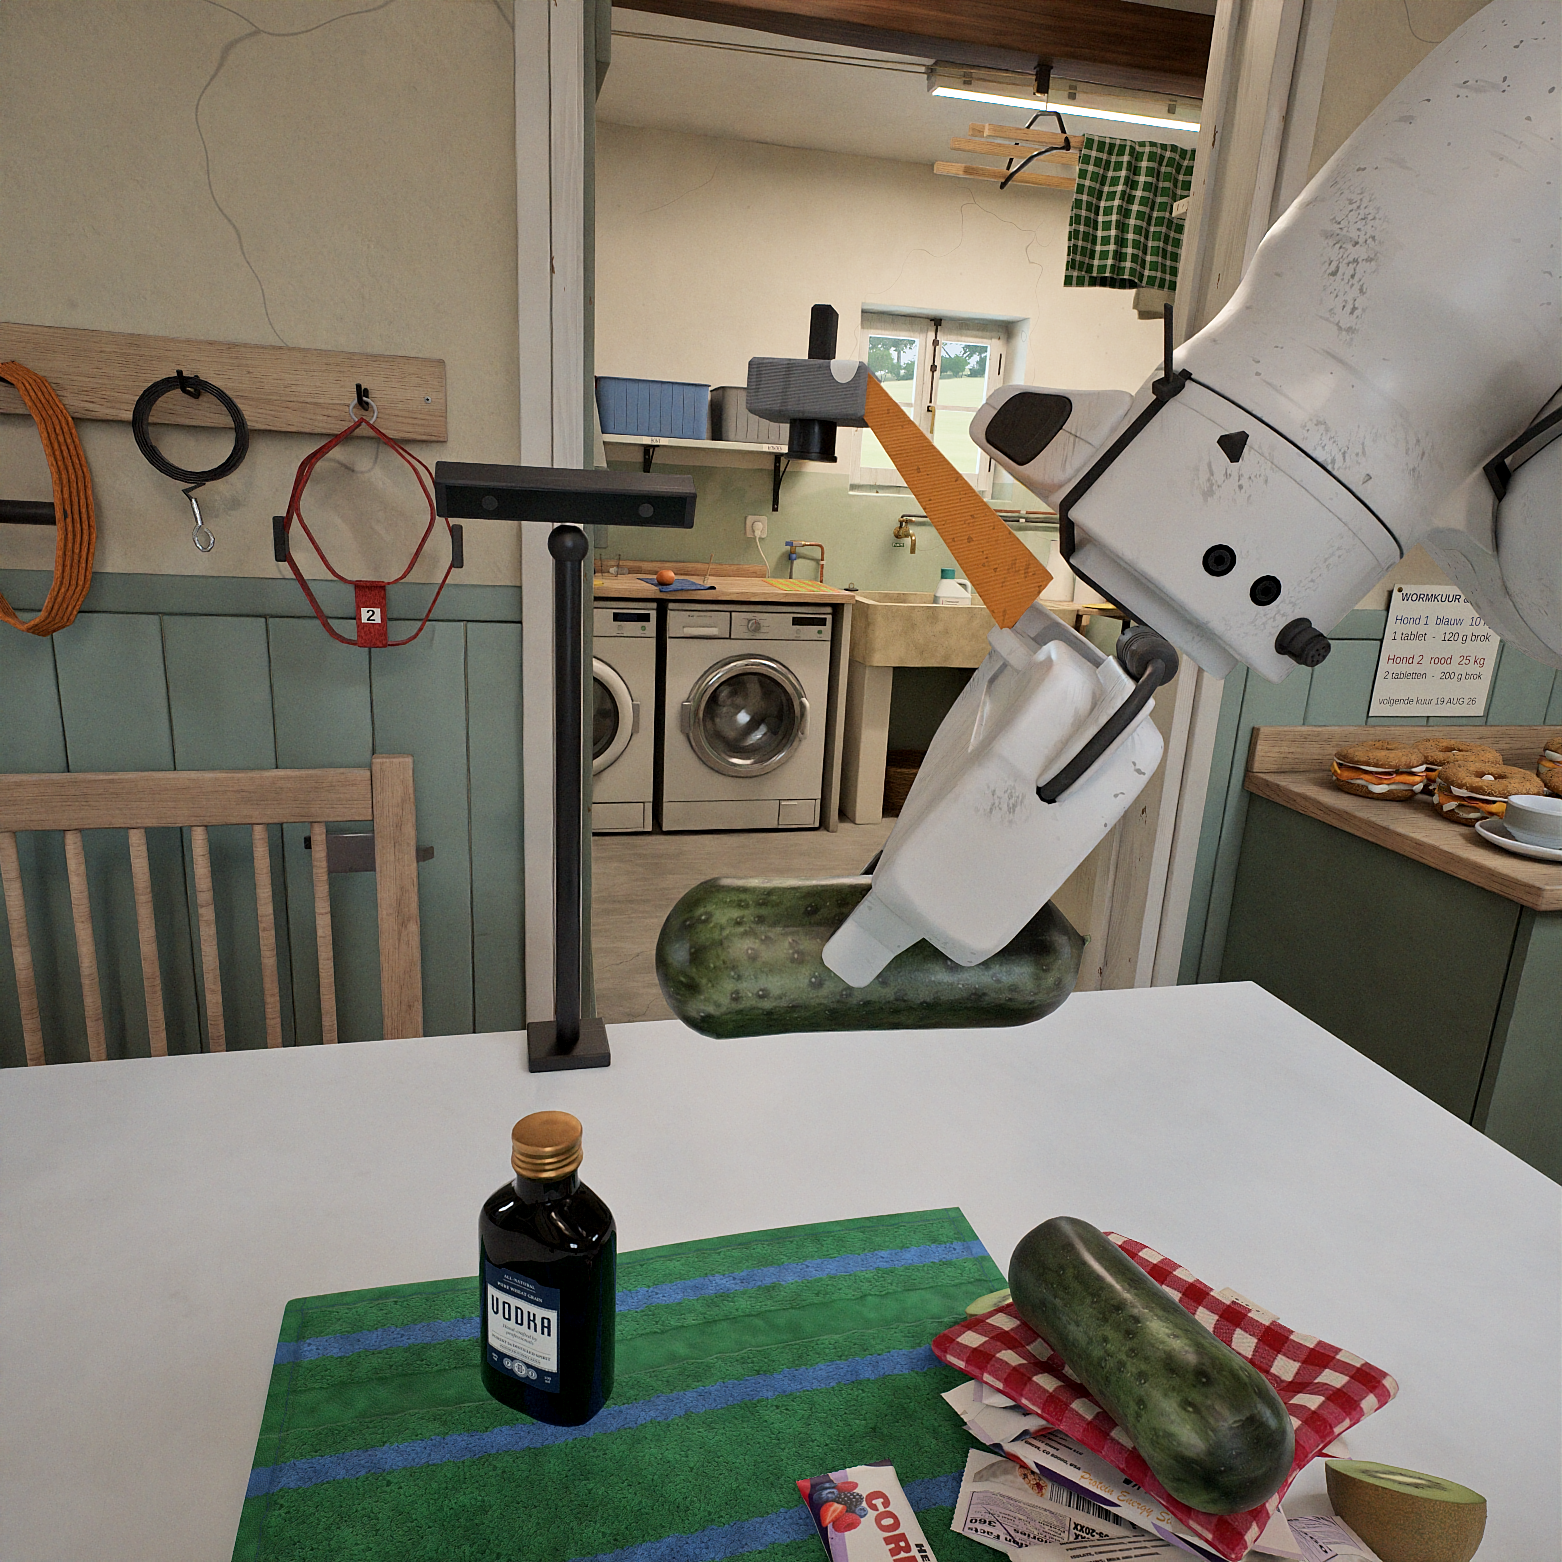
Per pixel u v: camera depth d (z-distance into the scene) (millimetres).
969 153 3993
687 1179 694
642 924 3176
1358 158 279
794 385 324
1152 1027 931
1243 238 1455
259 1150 703
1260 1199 706
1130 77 2863
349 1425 501
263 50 1157
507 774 1406
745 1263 616
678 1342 557
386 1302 575
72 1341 547
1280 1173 735
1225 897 1723
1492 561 297
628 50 3217
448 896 1430
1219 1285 626
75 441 1161
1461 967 1316
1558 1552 478
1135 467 297
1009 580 329
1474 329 263
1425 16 1438
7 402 1162
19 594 1226
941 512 328
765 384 326
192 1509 463
